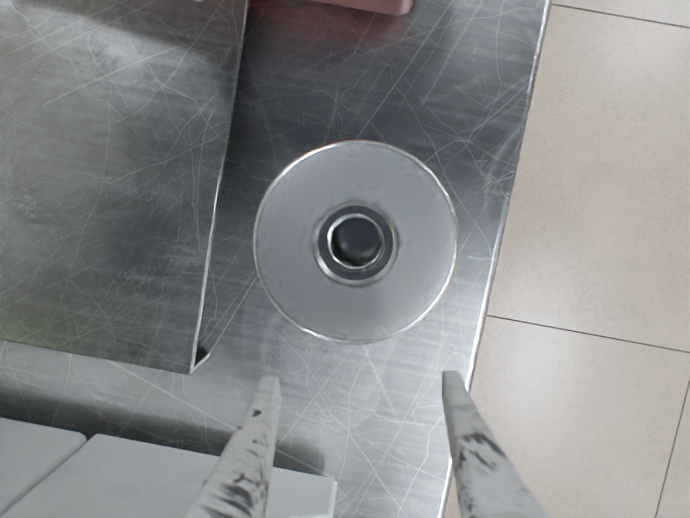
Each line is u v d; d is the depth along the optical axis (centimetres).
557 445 120.6
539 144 114.4
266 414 12.5
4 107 24.6
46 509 21.2
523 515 10.0
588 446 120.3
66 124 24.6
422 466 28.5
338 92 26.8
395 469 28.6
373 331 16.9
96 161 24.7
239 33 23.9
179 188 24.7
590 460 120.6
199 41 24.0
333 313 16.8
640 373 118.3
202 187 24.6
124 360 25.6
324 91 26.9
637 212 115.0
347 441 28.6
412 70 26.6
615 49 112.0
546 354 118.7
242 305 28.1
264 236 16.7
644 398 118.8
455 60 26.5
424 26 26.4
